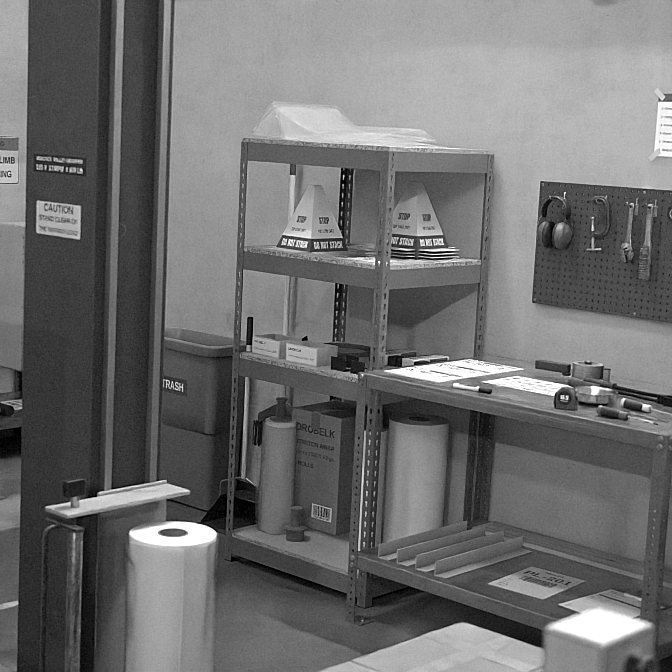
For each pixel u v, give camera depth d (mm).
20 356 4122
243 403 6498
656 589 4262
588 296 5255
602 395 4559
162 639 3839
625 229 5129
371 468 5199
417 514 5566
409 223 5433
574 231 5276
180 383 6469
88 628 3865
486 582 4843
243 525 6269
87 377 3914
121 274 3934
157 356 4034
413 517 5568
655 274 5059
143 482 4093
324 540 5700
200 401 6391
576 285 5293
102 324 3909
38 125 3982
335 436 5733
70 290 3938
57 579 4077
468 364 5259
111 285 3882
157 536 3878
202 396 6378
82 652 3869
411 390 4848
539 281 5398
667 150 5020
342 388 5272
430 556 4994
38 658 4169
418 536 5207
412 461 5538
